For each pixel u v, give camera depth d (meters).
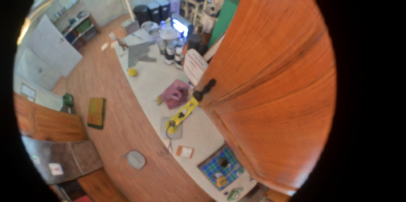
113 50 2.196
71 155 0.645
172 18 1.089
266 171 0.112
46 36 0.694
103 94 1.768
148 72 0.921
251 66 0.091
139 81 0.887
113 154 1.334
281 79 0.063
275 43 0.051
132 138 1.480
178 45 0.888
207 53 0.214
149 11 2.046
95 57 2.146
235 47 0.098
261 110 0.103
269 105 0.087
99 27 2.634
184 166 0.619
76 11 1.483
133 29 1.987
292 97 0.051
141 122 1.592
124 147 1.408
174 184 1.158
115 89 1.811
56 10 0.776
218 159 0.588
